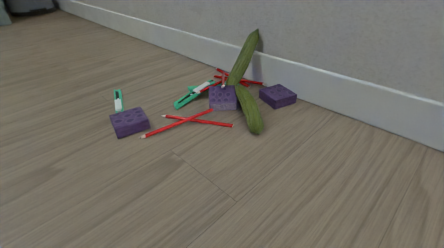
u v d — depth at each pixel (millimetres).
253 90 689
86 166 457
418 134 479
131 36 1175
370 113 527
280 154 471
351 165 442
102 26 1355
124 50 1006
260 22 642
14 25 1431
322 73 566
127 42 1097
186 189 407
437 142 462
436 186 398
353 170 432
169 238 338
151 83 743
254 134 524
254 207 375
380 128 527
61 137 533
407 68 457
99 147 502
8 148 506
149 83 744
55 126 568
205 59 849
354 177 419
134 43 1082
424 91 453
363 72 514
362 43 492
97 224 358
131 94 688
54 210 380
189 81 748
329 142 496
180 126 555
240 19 684
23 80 786
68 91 714
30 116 607
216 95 608
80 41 1129
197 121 561
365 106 529
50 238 342
